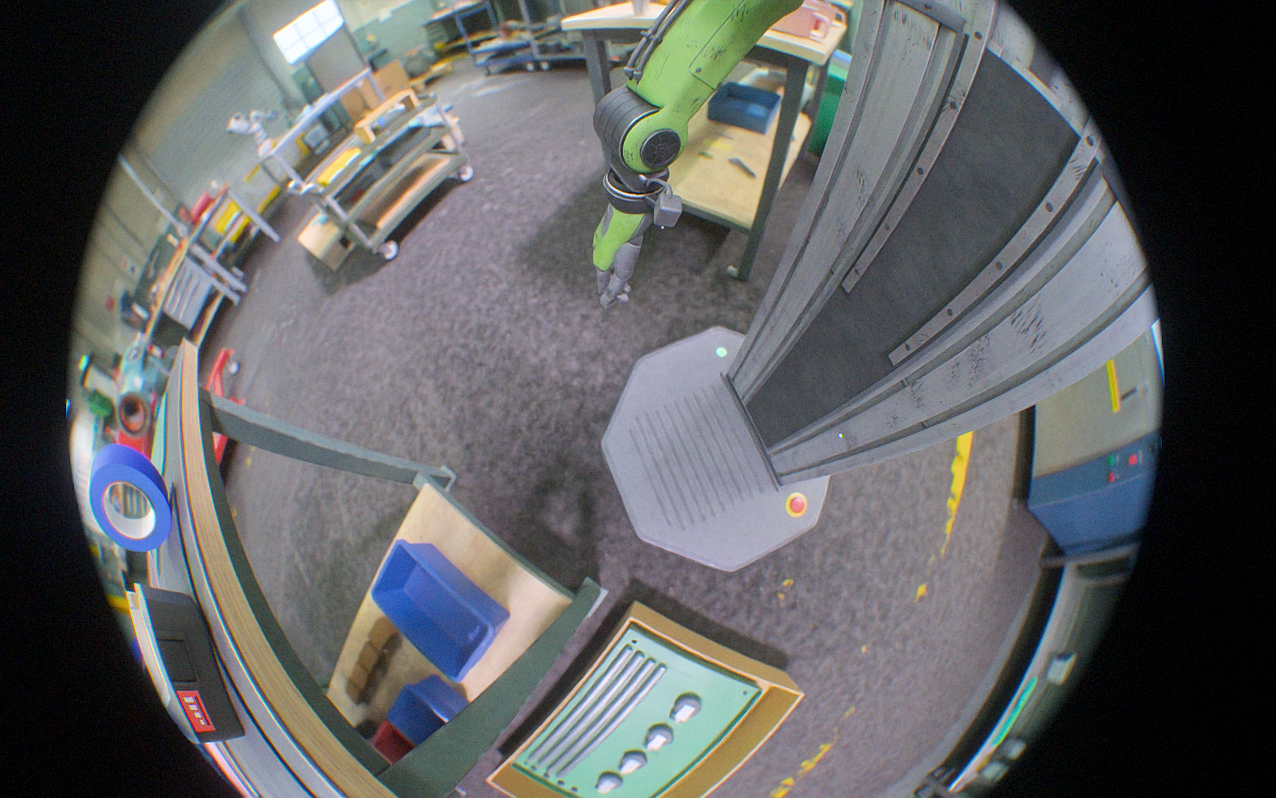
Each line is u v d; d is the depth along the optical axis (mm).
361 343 1199
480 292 1184
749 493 618
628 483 656
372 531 920
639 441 681
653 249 1154
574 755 582
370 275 1346
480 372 1067
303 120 1377
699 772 529
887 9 57
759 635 707
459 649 585
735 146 990
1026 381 99
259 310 1544
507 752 618
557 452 949
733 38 139
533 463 946
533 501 909
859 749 451
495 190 1409
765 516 599
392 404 1073
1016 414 733
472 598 587
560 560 845
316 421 1104
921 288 177
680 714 590
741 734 562
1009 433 720
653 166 242
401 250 1365
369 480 984
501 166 1487
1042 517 444
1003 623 444
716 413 680
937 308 168
